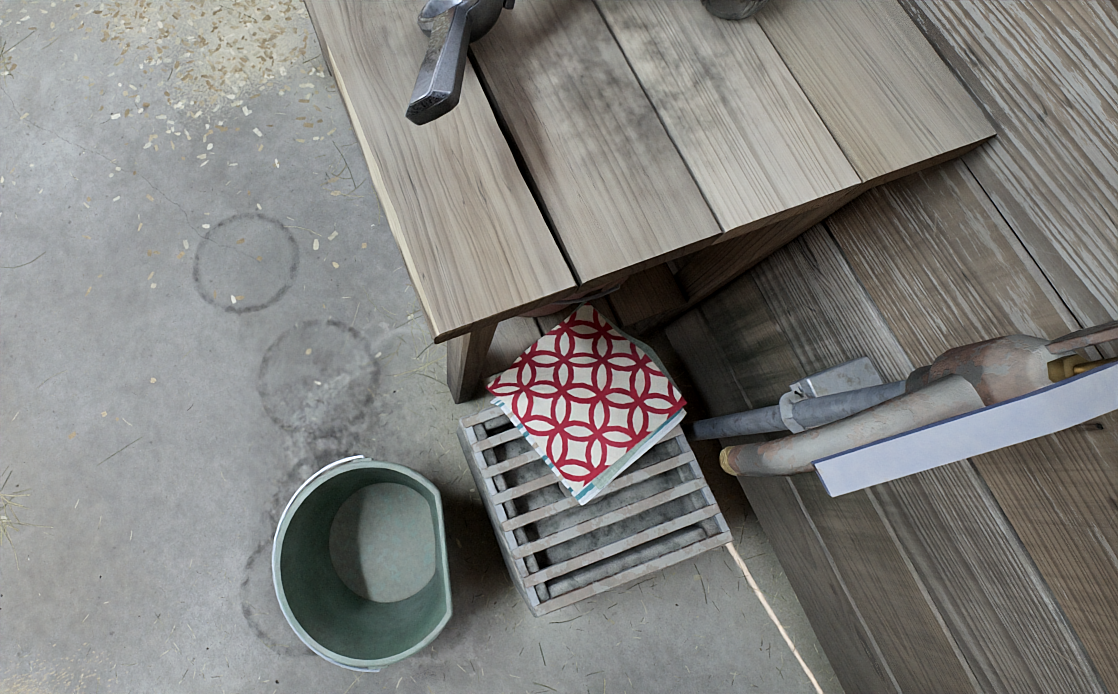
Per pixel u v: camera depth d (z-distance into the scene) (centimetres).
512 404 98.7
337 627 102.7
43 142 156.0
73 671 120.6
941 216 60.5
